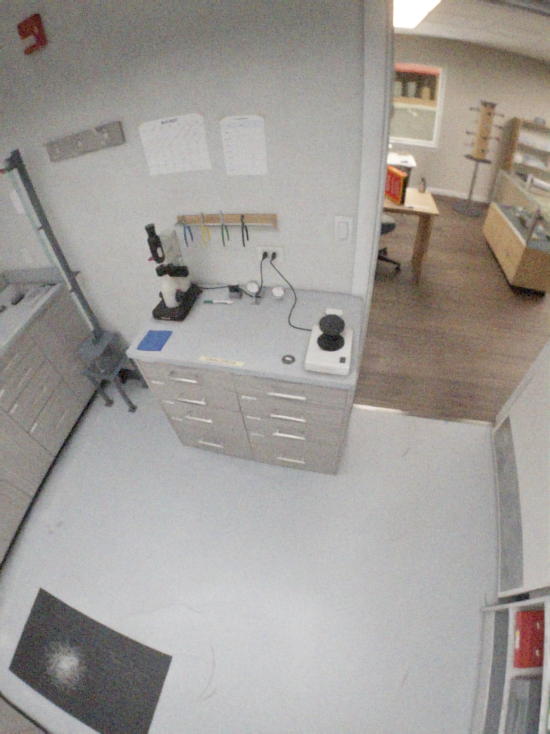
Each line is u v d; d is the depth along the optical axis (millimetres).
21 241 1568
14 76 824
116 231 1403
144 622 1305
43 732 796
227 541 1581
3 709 796
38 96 904
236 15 657
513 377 2091
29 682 1016
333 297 1372
